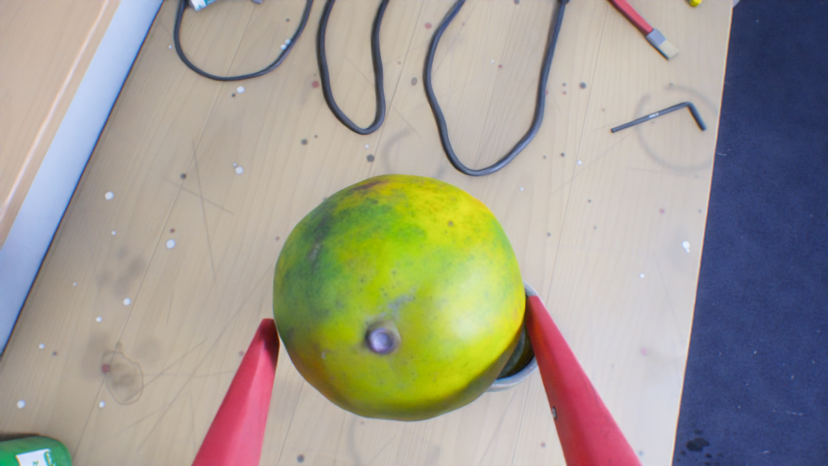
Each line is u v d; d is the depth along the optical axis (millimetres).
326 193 503
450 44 550
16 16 297
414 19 555
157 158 502
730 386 1360
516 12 564
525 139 523
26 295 468
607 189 521
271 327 182
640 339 487
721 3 584
